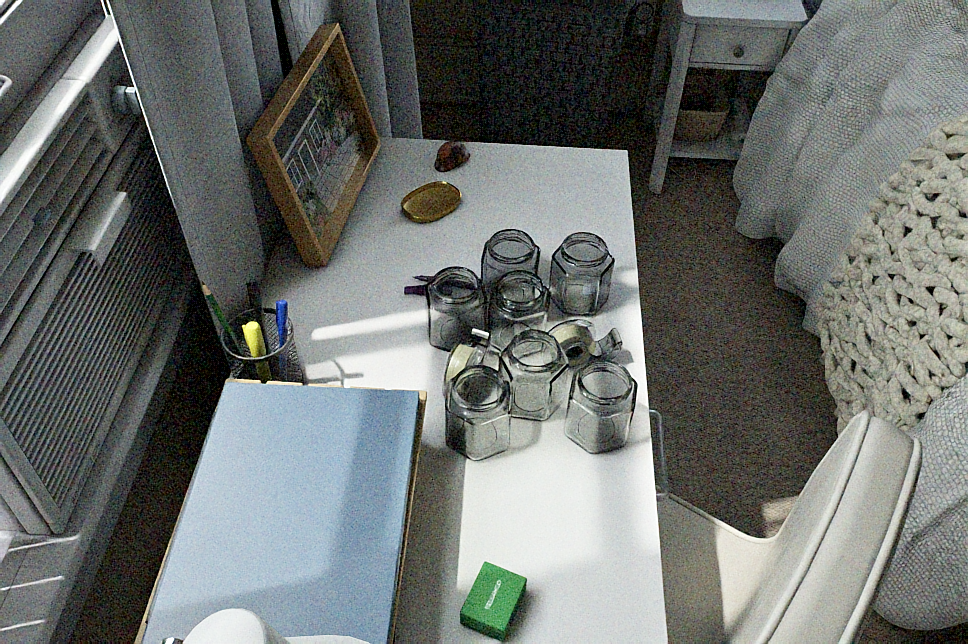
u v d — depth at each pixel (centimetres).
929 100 169.4
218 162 101.9
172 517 123.0
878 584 84.9
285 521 82.7
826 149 199.7
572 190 135.3
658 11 265.2
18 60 82.7
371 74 137.9
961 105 164.2
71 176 87.7
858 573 83.2
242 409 91.7
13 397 76.5
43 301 80.2
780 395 208.4
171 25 87.8
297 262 122.7
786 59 221.2
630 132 282.3
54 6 88.4
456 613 87.7
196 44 92.0
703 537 125.7
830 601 80.8
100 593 102.0
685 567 122.1
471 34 274.5
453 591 89.4
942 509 143.1
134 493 109.8
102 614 102.8
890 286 159.4
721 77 278.4
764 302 229.9
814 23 211.7
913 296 152.0
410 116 159.3
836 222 193.6
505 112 252.3
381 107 143.1
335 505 84.0
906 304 153.0
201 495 84.4
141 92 85.7
